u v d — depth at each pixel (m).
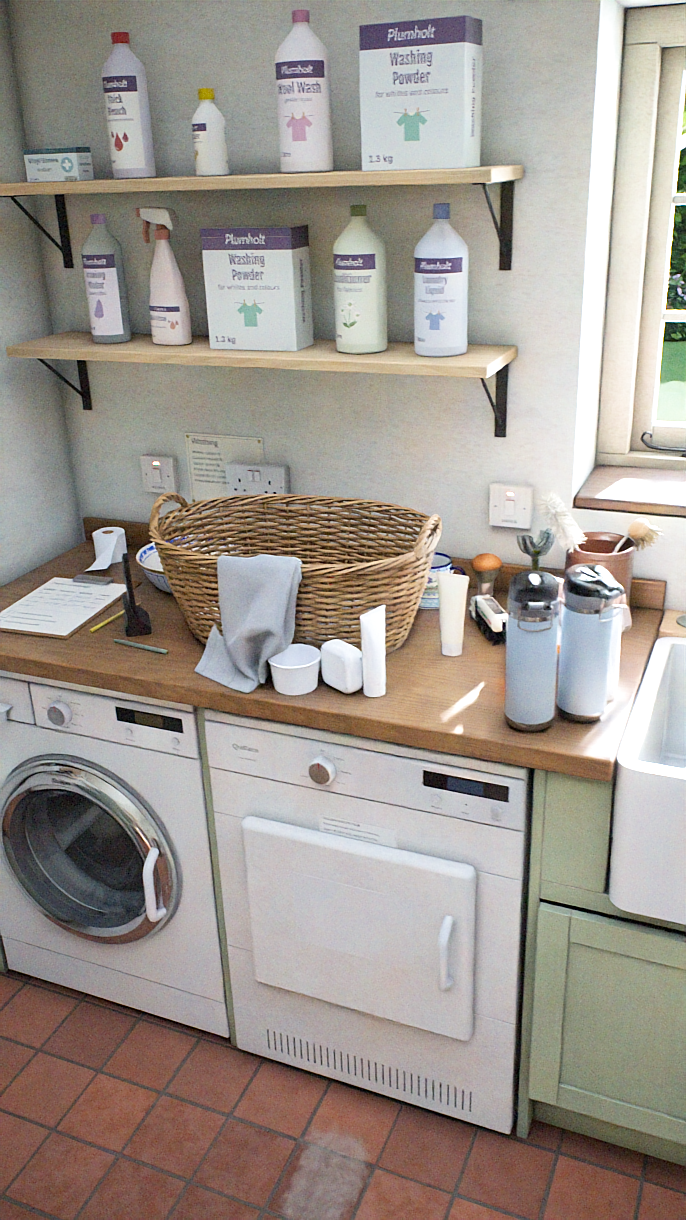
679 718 2.060
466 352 1.990
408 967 1.933
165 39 2.085
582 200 1.898
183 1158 2.051
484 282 2.023
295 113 1.875
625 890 1.699
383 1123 2.109
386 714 1.768
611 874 1.720
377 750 1.814
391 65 1.790
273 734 1.892
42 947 2.441
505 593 2.232
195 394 2.375
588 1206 1.927
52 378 2.479
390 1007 1.992
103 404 2.485
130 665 1.977
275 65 1.875
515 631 1.631
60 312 2.432
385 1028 2.075
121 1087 2.214
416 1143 2.063
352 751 1.834
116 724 2.057
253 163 2.112
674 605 2.124
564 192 1.904
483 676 1.883
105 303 2.202
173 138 2.159
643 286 2.191
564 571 2.038
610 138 2.002
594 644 1.650
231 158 2.126
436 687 1.851
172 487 2.467
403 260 2.069
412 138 1.822
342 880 1.914
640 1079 1.871
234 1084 2.211
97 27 2.131
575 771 1.641
